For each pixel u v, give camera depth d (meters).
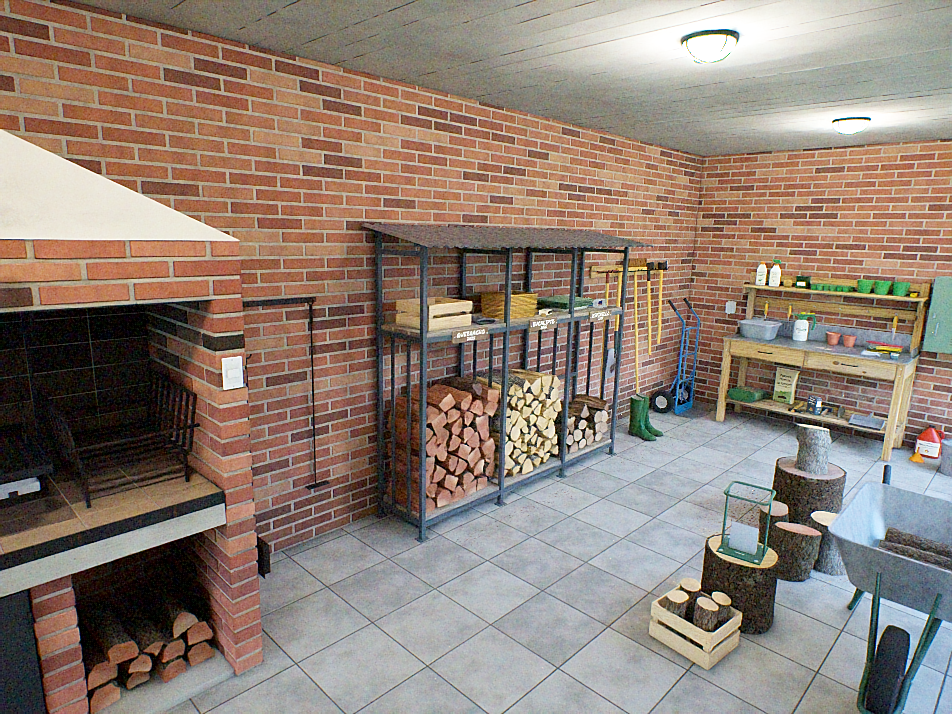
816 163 5.643
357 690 2.425
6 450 2.095
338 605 2.968
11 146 1.833
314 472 3.498
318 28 2.603
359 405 3.680
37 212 1.789
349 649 2.660
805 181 5.729
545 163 4.552
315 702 2.359
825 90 3.460
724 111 4.108
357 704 2.354
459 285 4.121
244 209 2.968
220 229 2.905
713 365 6.604
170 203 2.726
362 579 3.193
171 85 2.650
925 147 5.059
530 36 2.638
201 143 2.776
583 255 5.029
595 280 5.304
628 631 2.828
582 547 3.576
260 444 3.243
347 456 3.674
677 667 2.600
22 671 1.916
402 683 2.469
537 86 3.533
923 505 2.939
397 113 3.525
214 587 2.523
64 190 1.870
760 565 2.796
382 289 3.659
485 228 4.133
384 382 3.790
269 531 3.375
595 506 4.119
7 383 2.358
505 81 3.437
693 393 6.537
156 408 2.611
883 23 2.374
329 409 3.528
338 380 3.535
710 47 2.534
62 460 2.538
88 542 1.984
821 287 5.536
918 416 5.344
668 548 3.589
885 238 5.344
